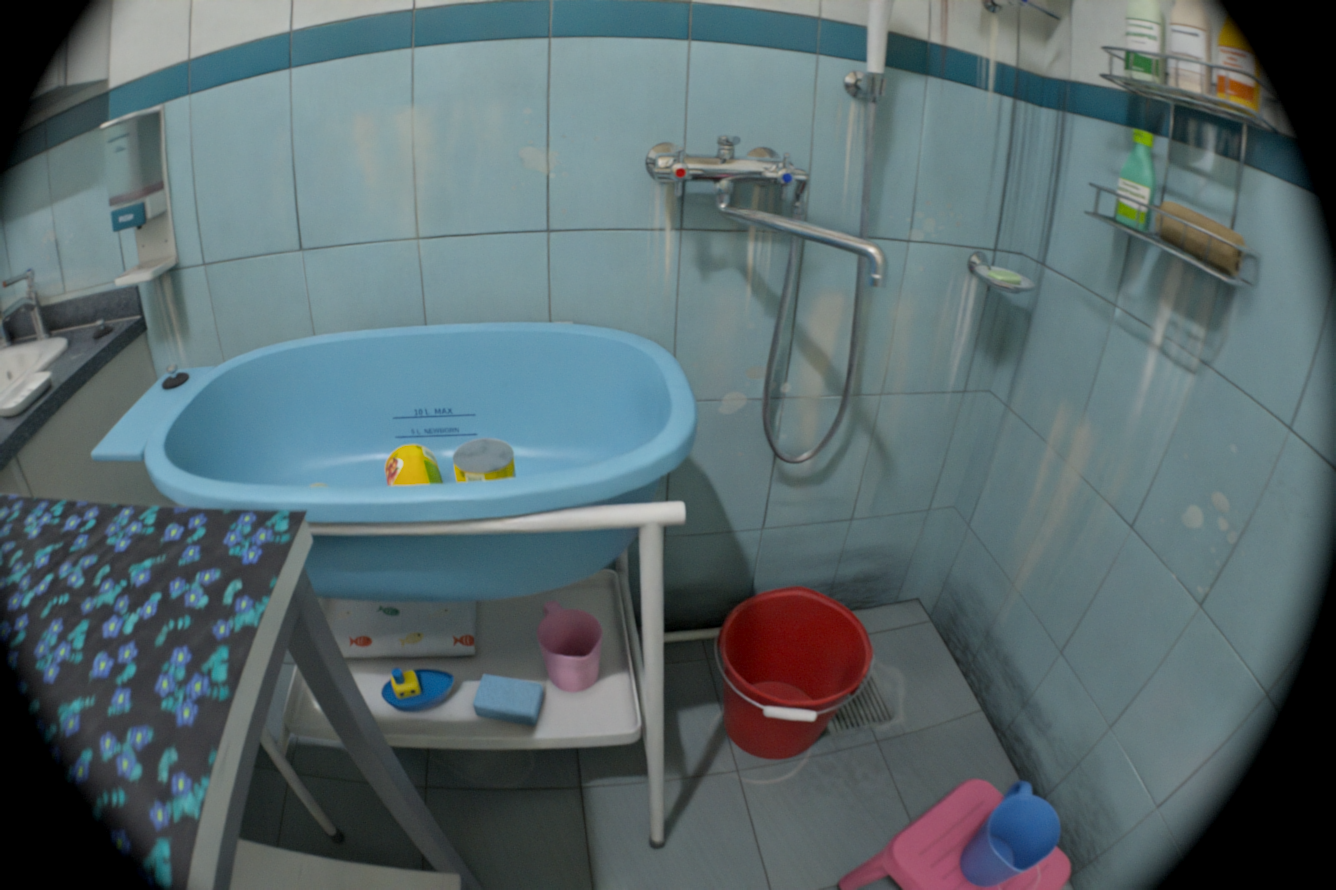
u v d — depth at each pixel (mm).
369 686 857
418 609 959
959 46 847
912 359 1134
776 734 1023
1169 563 690
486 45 774
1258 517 516
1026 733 988
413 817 559
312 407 854
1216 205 560
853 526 1319
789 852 903
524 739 781
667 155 834
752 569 1332
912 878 667
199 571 326
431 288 942
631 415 860
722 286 1013
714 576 1325
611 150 883
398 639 899
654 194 925
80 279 783
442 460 910
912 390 1168
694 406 692
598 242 949
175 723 223
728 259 992
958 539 1322
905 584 1453
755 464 1195
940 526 1372
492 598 661
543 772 1054
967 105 902
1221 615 562
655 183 917
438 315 965
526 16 762
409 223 886
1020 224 1025
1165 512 709
